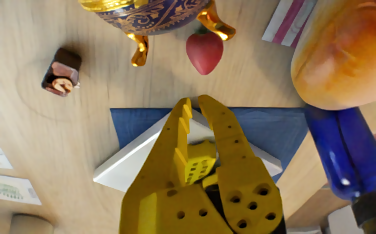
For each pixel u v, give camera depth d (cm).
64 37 18.9
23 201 39.6
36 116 25.0
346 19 13.8
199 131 24.9
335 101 17.8
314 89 17.6
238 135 13.6
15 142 28.0
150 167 13.7
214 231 9.5
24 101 23.4
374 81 15.3
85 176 33.7
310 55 16.5
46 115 25.0
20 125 25.9
